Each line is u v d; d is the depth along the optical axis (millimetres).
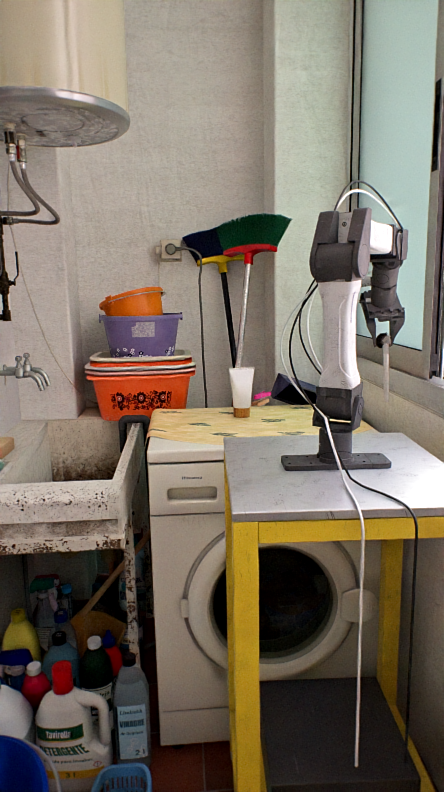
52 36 1240
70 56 1264
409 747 1239
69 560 2087
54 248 1877
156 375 1869
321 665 1459
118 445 1986
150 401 1908
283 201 1872
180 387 1913
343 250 957
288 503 869
